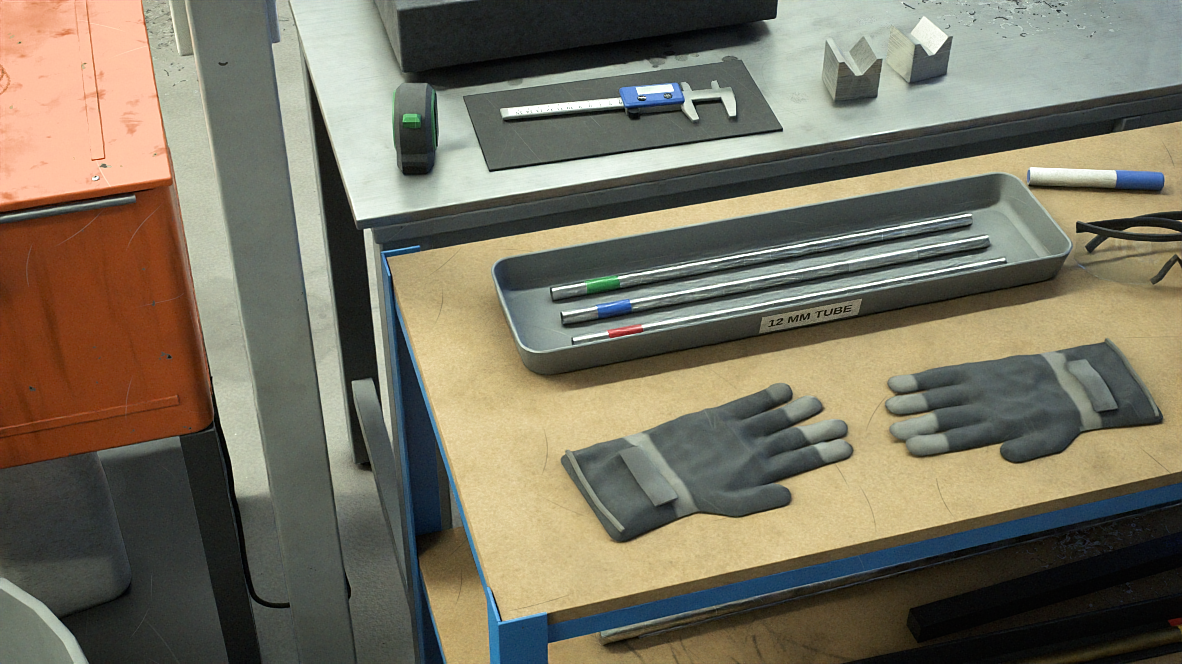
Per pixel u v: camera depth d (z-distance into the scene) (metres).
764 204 1.537
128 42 1.608
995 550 1.703
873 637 1.619
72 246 1.460
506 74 1.667
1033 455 1.285
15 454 1.591
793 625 1.630
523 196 1.517
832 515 1.240
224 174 1.363
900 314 1.418
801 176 1.618
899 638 1.619
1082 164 1.591
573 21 1.661
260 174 1.373
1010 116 1.626
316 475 1.611
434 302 1.425
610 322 1.401
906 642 1.615
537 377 1.354
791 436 1.293
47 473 1.871
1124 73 1.678
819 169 1.619
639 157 1.558
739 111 1.614
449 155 1.558
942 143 1.623
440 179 1.529
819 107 1.626
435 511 1.702
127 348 1.548
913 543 1.239
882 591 1.664
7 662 1.482
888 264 1.458
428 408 1.361
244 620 1.836
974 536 1.255
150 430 1.620
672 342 1.363
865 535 1.225
